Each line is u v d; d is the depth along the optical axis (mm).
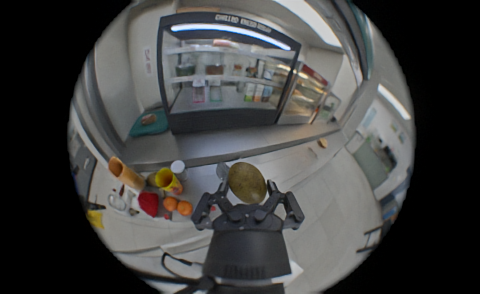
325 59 1577
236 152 511
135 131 417
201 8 138
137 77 379
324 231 673
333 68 1480
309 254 441
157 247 275
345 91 1074
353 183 1330
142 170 358
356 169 1733
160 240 421
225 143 532
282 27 1335
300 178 496
